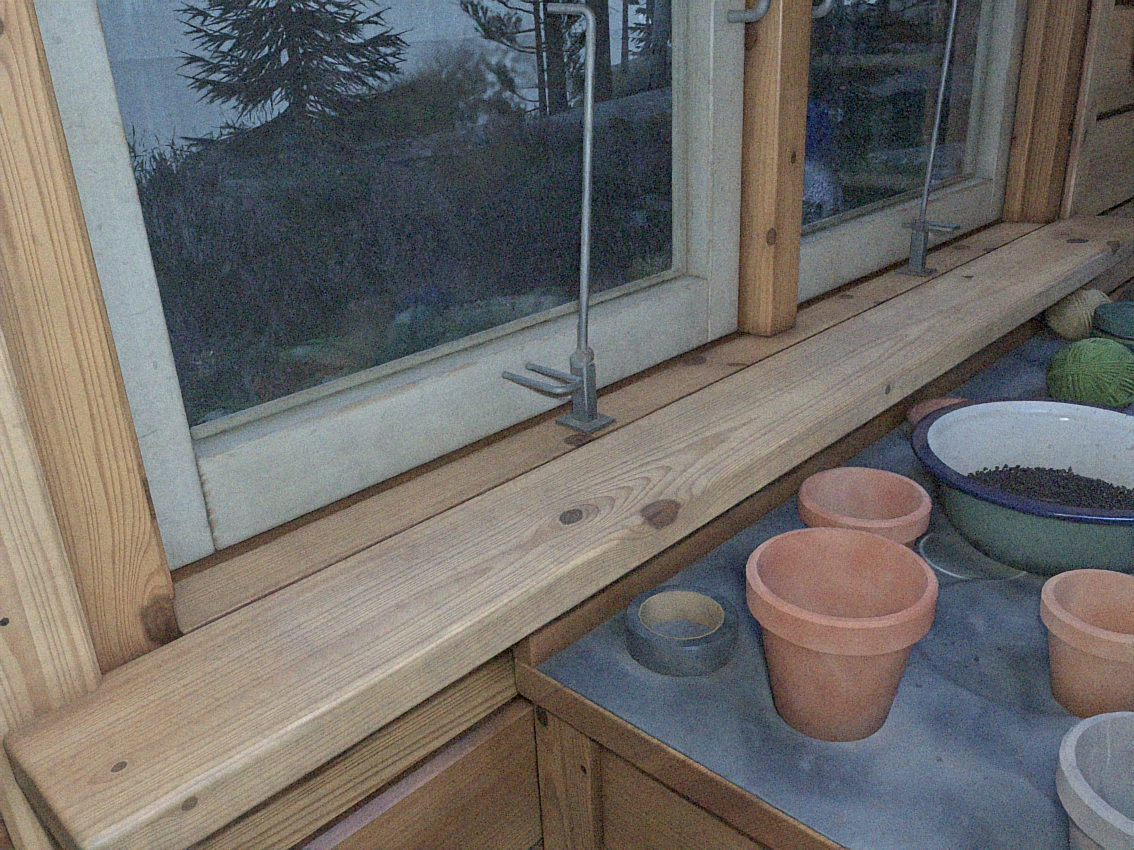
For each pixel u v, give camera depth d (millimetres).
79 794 357
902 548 531
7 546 374
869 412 704
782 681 520
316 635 444
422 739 592
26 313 372
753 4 726
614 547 515
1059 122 1127
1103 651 493
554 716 612
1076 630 500
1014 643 592
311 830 544
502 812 669
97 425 402
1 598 377
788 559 553
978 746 512
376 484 599
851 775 497
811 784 493
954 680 563
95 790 358
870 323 838
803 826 471
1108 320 950
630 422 663
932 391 947
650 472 586
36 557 383
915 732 524
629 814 605
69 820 346
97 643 426
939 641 598
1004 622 612
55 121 388
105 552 418
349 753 551
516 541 516
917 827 463
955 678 564
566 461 606
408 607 462
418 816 607
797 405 673
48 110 360
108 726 392
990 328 841
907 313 859
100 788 359
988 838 455
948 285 937
